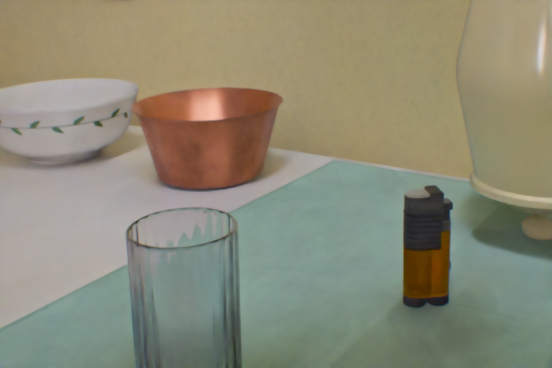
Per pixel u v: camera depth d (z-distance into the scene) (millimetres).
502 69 611
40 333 559
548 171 619
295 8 1024
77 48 1317
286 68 1051
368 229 734
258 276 641
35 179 948
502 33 613
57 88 1149
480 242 693
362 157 1001
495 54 617
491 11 624
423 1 910
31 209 836
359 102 989
